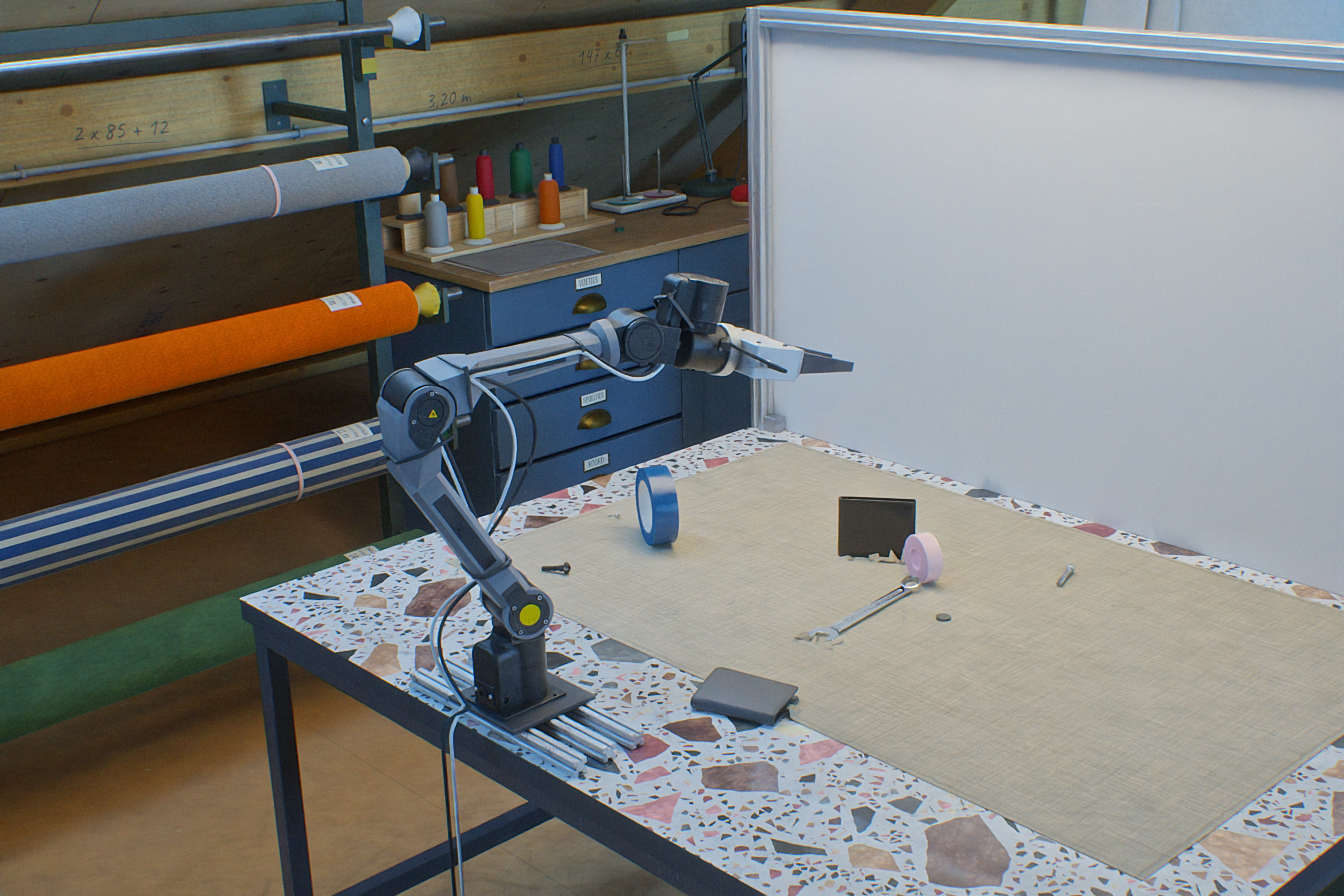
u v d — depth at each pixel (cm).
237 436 546.4
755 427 308.9
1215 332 239.2
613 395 408.4
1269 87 224.5
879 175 276.8
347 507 484.5
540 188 416.1
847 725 203.9
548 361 194.4
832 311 291.8
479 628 232.3
